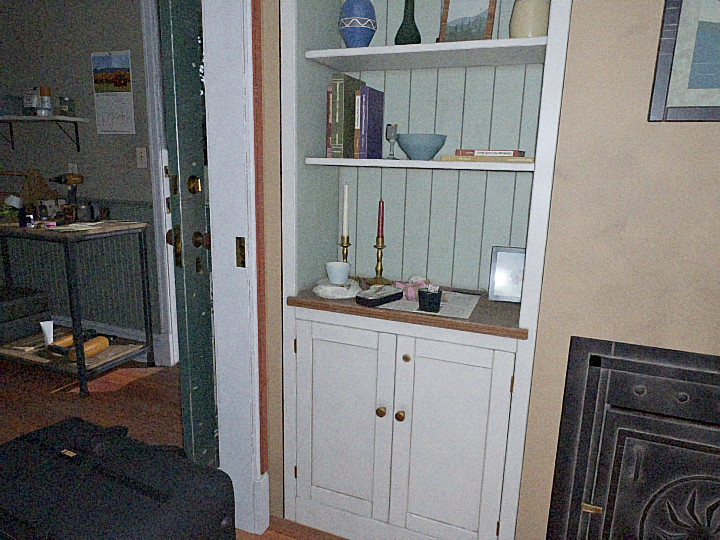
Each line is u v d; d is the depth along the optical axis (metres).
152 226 2.892
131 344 2.966
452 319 1.392
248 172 1.436
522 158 1.383
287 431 1.691
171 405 2.553
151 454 1.354
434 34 1.620
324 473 1.677
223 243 1.509
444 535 1.541
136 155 2.839
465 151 1.485
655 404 1.245
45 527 1.099
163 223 2.843
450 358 1.423
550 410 1.343
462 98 1.626
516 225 1.639
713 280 1.147
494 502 1.458
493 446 1.426
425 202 1.737
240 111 1.401
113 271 3.076
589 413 1.303
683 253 1.159
